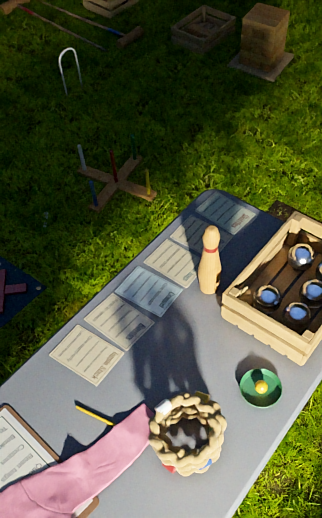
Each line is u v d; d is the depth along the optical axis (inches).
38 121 112.58
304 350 45.34
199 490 41.48
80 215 96.71
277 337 47.11
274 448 43.75
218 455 42.36
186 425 44.43
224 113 114.30
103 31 131.99
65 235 93.97
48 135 109.66
